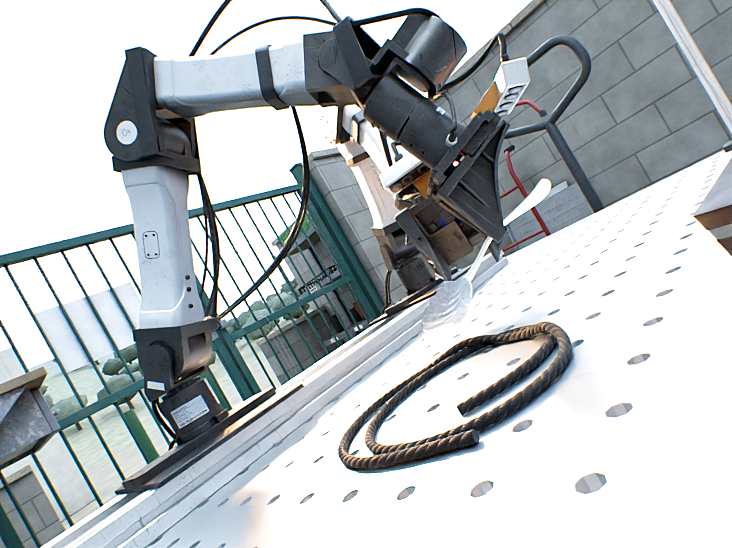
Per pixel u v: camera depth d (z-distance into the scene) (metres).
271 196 2.825
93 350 1.905
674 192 0.722
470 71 0.503
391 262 0.913
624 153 2.642
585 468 0.178
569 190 2.846
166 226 0.529
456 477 0.227
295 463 0.413
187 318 0.545
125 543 0.409
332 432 0.447
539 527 0.160
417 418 0.346
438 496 0.219
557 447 0.203
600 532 0.143
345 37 0.451
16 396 0.995
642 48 2.427
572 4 2.552
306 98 0.507
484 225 0.479
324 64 0.465
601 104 2.630
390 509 0.232
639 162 2.612
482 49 2.903
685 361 0.213
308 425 0.541
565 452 0.196
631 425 0.188
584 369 0.266
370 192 0.869
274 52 0.486
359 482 0.289
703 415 0.170
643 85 2.479
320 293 2.775
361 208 3.171
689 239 0.409
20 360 1.724
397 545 0.198
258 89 0.495
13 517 2.689
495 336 0.417
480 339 0.428
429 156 0.476
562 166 2.874
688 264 0.345
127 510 0.419
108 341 1.954
